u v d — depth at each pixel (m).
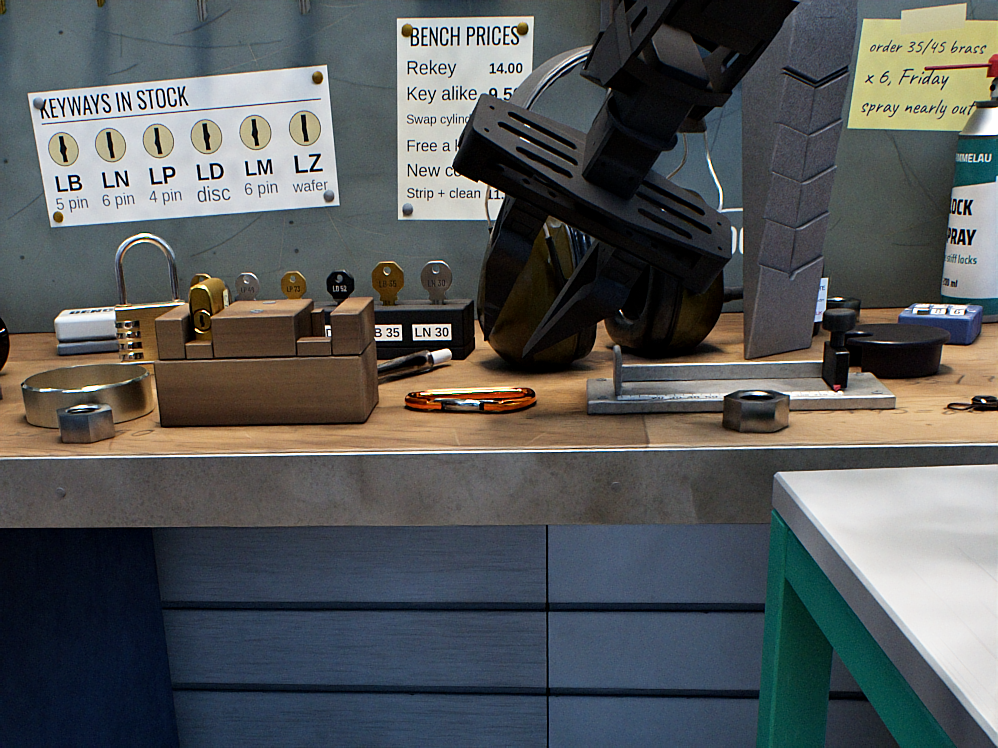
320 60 0.992
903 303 1.002
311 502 0.694
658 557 1.308
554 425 0.708
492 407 0.738
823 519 0.482
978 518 0.473
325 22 0.981
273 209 1.039
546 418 0.724
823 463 0.648
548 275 0.803
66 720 1.124
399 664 1.396
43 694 1.075
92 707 1.184
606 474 0.666
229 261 1.061
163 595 1.403
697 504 0.665
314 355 0.722
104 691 1.215
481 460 0.672
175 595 1.401
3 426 0.776
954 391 0.734
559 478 0.670
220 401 0.740
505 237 0.652
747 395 0.686
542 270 0.802
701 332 0.859
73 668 1.139
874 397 0.701
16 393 0.867
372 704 1.419
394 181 1.019
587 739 1.399
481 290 0.841
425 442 0.688
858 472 0.536
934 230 0.978
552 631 1.356
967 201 0.903
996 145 0.880
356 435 0.710
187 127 1.024
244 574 1.380
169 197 1.047
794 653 0.549
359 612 1.378
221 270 1.065
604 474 0.666
